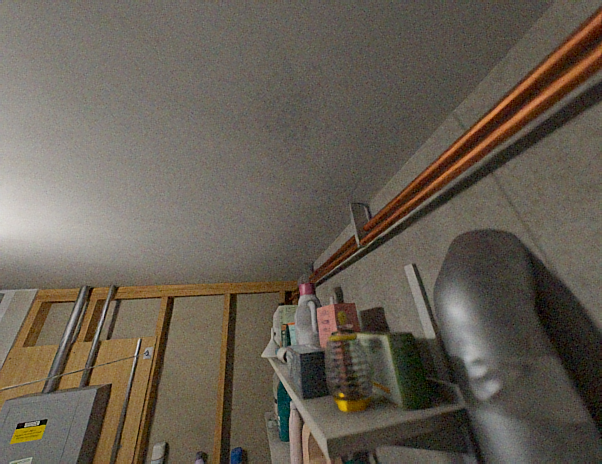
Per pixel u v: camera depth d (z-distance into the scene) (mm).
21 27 225
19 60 251
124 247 775
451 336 250
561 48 209
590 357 212
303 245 911
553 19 242
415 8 237
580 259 219
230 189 511
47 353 1099
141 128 345
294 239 839
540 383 191
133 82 282
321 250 993
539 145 252
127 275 1108
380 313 558
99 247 757
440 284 282
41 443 887
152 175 446
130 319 1312
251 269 1201
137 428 1051
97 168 415
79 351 1130
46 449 883
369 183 535
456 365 243
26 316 1152
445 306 260
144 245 773
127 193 493
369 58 279
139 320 1320
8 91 280
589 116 215
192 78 284
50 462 871
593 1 214
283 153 419
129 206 542
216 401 1230
